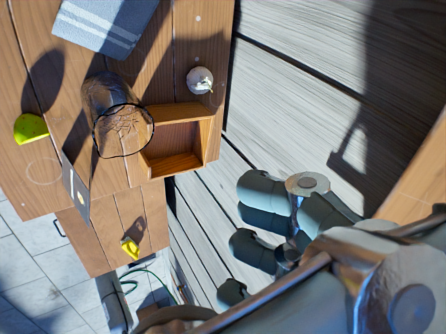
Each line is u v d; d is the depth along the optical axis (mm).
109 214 1265
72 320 2627
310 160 531
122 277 2562
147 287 2988
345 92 413
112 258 1485
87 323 2822
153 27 478
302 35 456
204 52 564
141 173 681
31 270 1902
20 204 550
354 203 464
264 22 528
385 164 391
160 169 635
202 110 595
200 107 605
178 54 537
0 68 386
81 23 390
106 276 2166
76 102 489
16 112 440
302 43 462
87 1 375
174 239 1939
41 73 426
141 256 1621
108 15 403
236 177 828
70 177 522
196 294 1870
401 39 317
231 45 640
